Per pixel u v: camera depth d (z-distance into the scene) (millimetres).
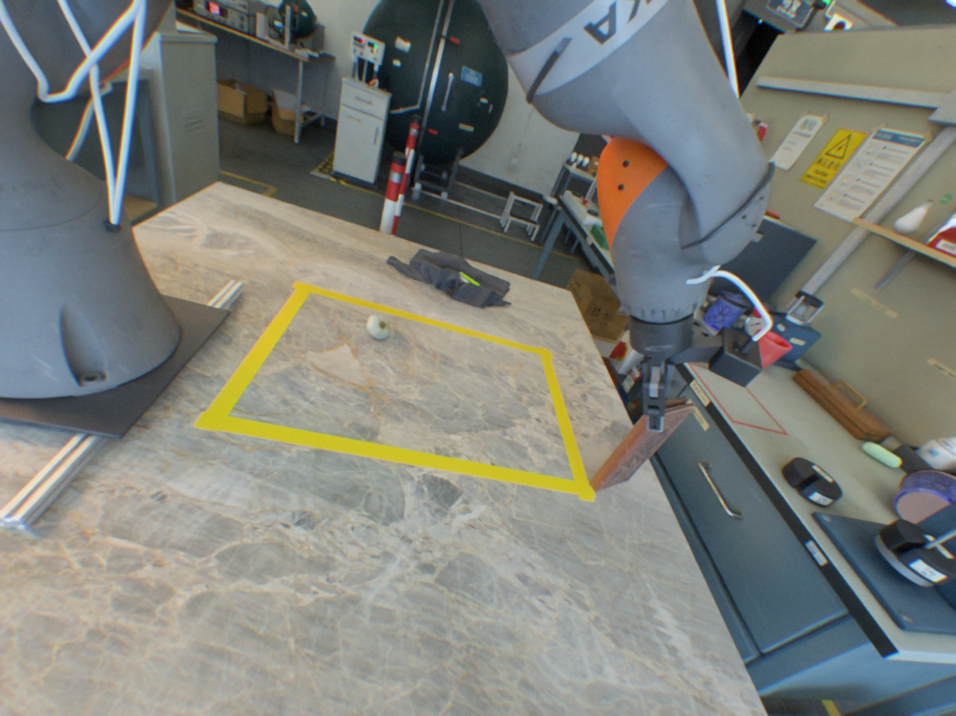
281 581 427
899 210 1381
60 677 325
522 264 3701
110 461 462
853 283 1469
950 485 871
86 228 427
